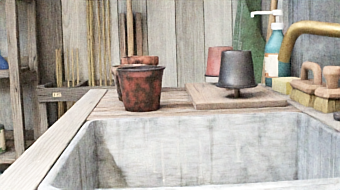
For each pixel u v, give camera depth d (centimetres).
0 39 223.1
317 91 87.3
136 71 90.4
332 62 99.1
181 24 225.3
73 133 74.8
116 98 113.0
